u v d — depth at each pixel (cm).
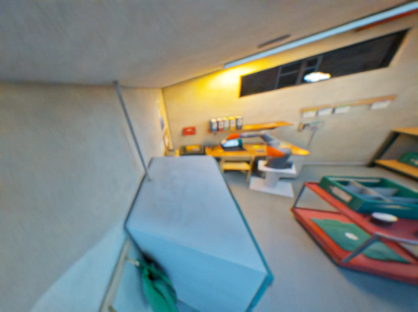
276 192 202.4
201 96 245.1
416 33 132.7
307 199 181.2
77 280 40.5
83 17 18.0
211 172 88.5
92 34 22.3
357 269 109.4
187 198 73.4
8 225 27.1
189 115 274.5
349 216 102.6
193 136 297.7
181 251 56.6
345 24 101.0
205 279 64.0
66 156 41.8
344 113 183.4
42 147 35.2
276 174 196.7
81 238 43.6
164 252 66.5
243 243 47.3
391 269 101.8
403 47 139.8
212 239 51.2
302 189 144.4
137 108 112.6
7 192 27.5
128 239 72.8
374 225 95.3
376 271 103.3
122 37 26.2
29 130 32.8
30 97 33.8
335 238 125.9
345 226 131.9
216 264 49.6
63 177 40.0
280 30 61.5
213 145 290.1
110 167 64.3
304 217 149.8
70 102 45.8
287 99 199.2
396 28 135.4
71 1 15.0
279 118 216.0
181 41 38.0
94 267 47.5
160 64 58.7
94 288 46.4
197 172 92.6
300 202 180.1
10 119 29.4
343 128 192.1
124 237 69.1
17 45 19.6
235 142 253.7
